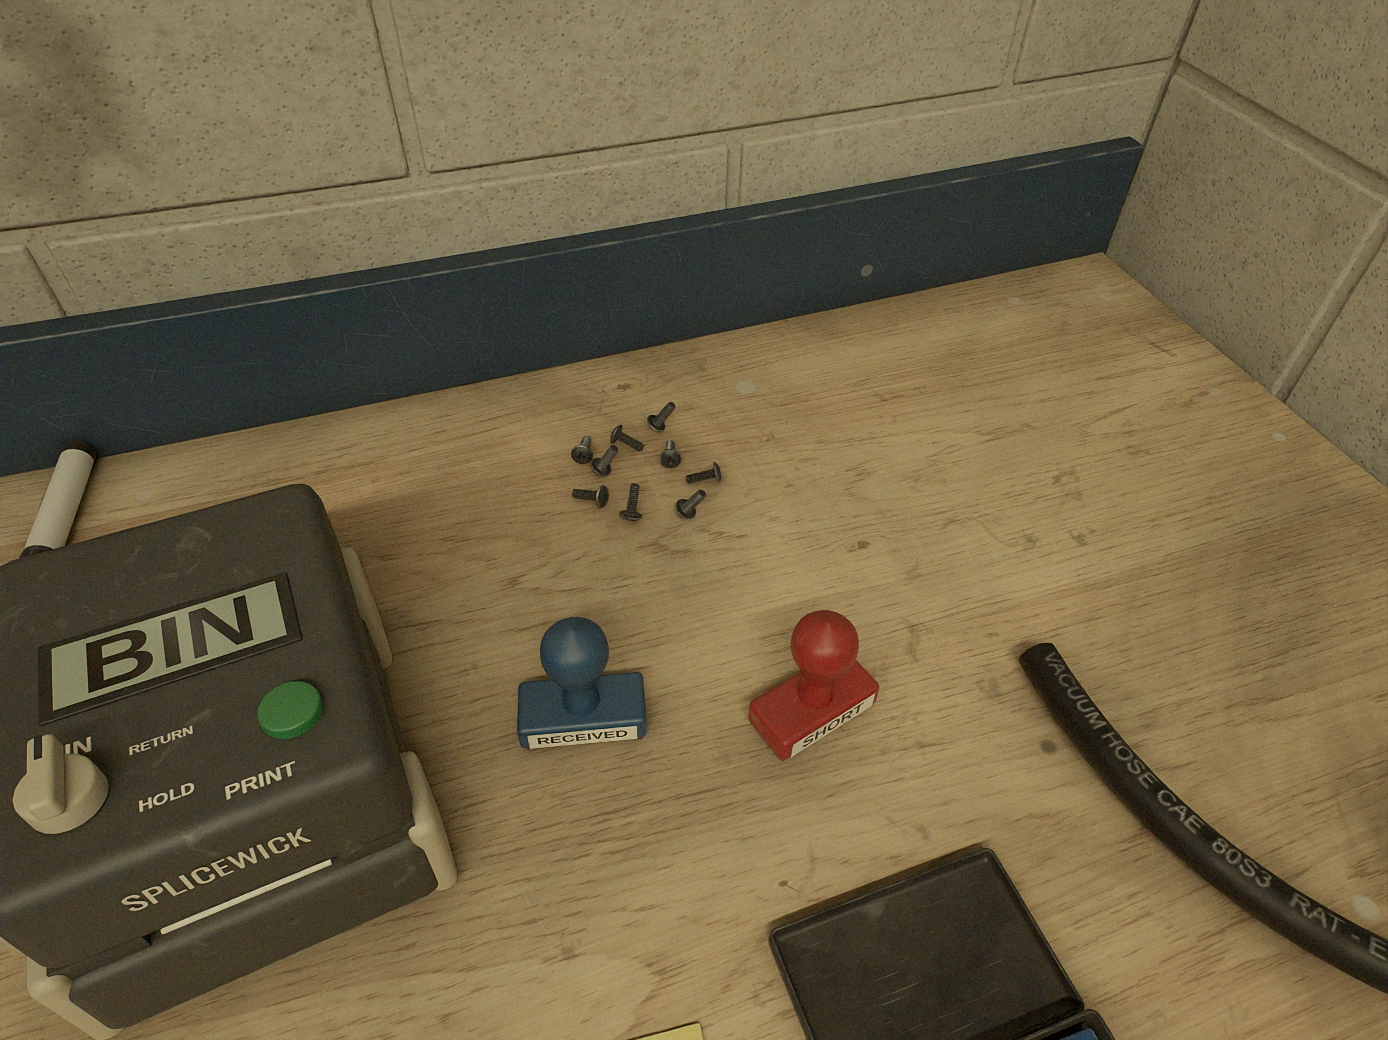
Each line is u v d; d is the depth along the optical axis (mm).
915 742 482
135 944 355
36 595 395
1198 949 418
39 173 507
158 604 393
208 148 525
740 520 583
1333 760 482
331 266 593
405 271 596
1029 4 645
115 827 330
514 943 412
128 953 357
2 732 354
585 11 544
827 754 476
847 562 562
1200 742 487
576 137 592
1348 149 610
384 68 529
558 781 463
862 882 433
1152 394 673
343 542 563
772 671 509
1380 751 486
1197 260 737
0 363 544
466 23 526
